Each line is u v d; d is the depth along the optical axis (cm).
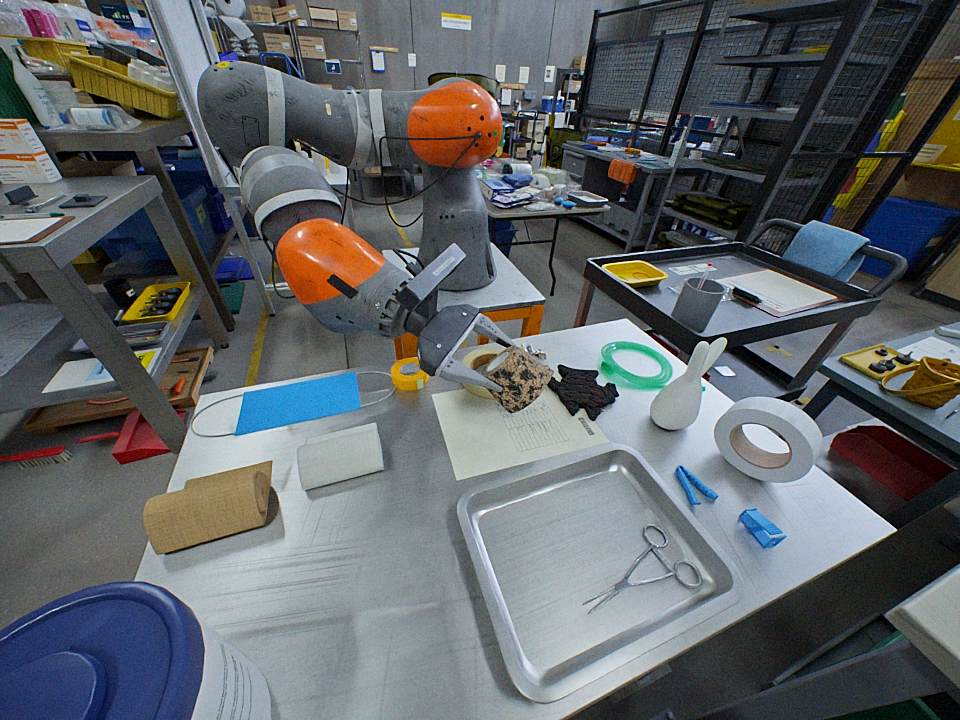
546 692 28.2
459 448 50.3
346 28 601.0
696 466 49.8
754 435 54.9
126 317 147.4
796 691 52.3
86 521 122.9
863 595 115.4
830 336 105.6
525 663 31.6
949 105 222.0
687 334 78.6
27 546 115.8
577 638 33.3
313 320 230.4
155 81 178.4
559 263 324.5
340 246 47.4
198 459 47.0
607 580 37.3
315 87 64.2
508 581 36.8
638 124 371.3
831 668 48.9
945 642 34.6
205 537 37.8
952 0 178.2
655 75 364.7
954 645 34.4
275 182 52.4
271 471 46.1
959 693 36.7
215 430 51.0
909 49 197.1
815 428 43.4
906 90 313.2
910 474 123.6
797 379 115.8
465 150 71.4
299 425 52.4
